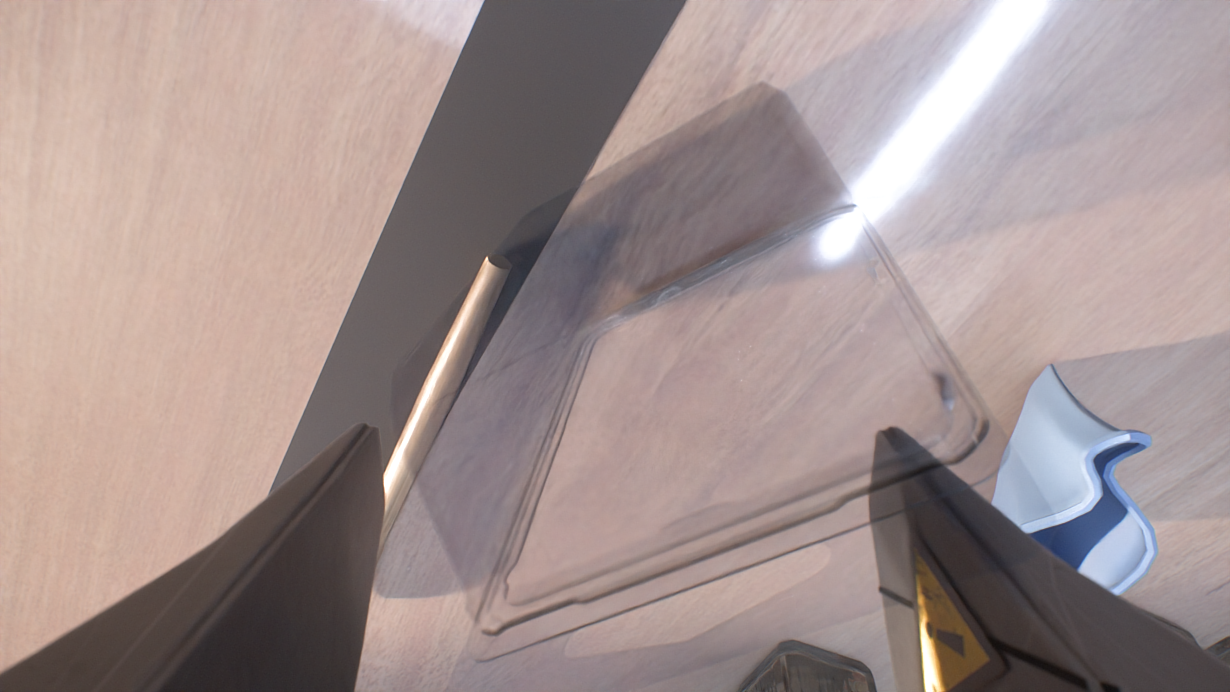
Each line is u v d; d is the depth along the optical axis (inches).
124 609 2.38
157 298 7.34
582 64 6.01
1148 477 7.99
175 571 2.57
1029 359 7.28
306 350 7.59
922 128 6.17
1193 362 7.22
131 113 6.38
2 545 9.37
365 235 6.89
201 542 9.15
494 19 5.86
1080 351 7.21
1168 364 7.25
